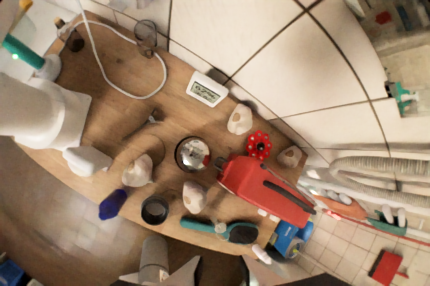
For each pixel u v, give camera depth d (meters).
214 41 0.223
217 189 0.349
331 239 1.105
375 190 0.235
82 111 0.243
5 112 0.077
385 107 0.139
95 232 0.908
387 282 0.421
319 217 1.353
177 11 0.187
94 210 0.914
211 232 0.330
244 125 0.310
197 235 0.335
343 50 0.123
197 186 0.286
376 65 0.107
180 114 0.319
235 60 0.245
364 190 0.259
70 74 0.236
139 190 0.293
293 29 0.139
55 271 0.725
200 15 0.181
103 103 0.266
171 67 0.309
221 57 0.254
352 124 0.216
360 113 0.183
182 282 0.053
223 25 0.183
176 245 1.116
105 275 0.906
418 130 0.113
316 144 0.362
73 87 0.241
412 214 0.296
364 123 0.193
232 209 0.362
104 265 0.912
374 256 0.672
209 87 0.262
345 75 0.150
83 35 0.237
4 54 0.161
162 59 0.302
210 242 0.346
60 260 0.766
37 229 0.711
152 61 0.295
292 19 0.128
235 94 0.356
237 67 0.260
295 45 0.158
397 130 0.148
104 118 0.268
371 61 0.108
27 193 0.699
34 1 0.171
